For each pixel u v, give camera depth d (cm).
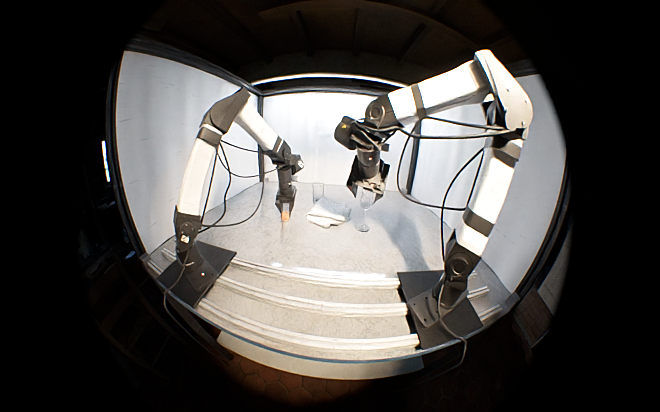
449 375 43.5
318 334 21.9
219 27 59.5
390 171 108.9
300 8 54.9
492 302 19.0
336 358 17.9
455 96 12.9
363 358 17.6
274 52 134.7
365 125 25.2
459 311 19.3
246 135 90.3
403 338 18.4
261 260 38.4
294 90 88.1
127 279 25.1
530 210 14.6
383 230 56.6
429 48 82.9
